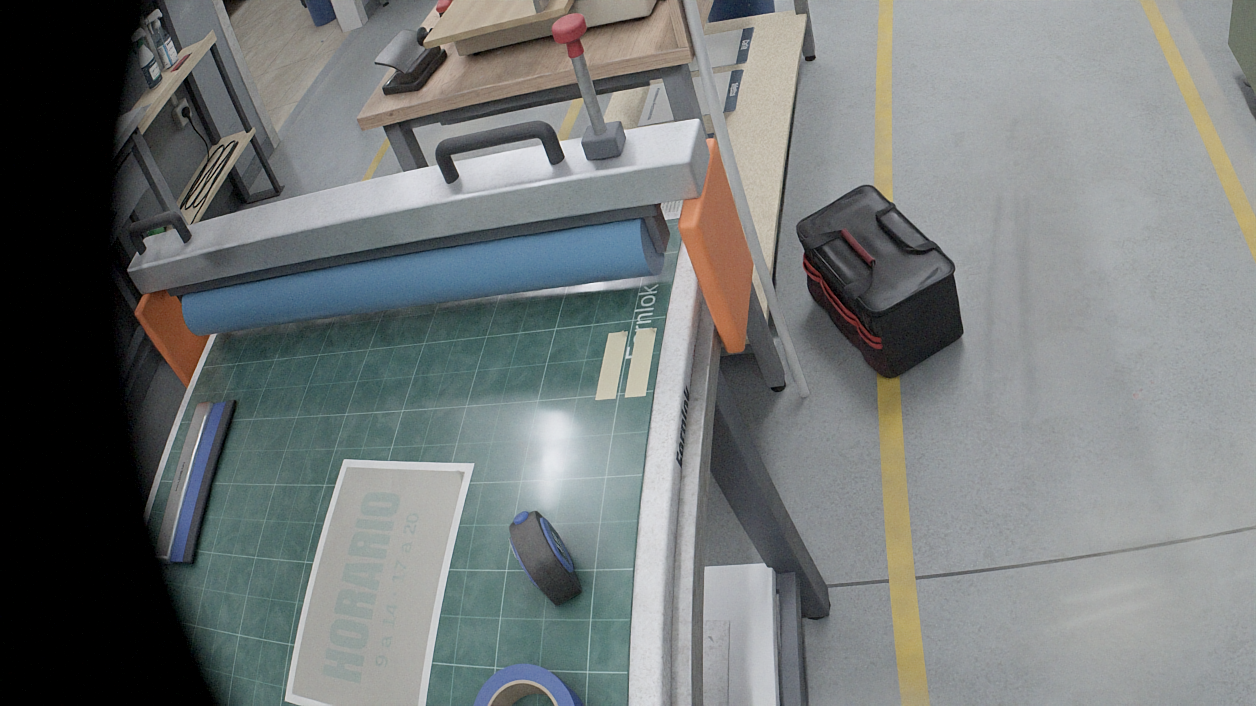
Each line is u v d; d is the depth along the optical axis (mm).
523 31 1265
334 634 554
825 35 2960
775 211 2047
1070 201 2381
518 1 1213
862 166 2457
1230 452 1844
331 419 730
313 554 608
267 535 605
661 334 868
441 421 755
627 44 1283
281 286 748
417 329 840
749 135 2255
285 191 2314
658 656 625
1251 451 1847
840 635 1505
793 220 2291
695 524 737
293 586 575
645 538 703
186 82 1840
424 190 750
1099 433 1868
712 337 896
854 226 1955
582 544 684
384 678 541
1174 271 2213
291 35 3234
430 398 774
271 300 744
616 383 817
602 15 1294
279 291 747
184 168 1880
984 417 1883
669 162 790
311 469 678
